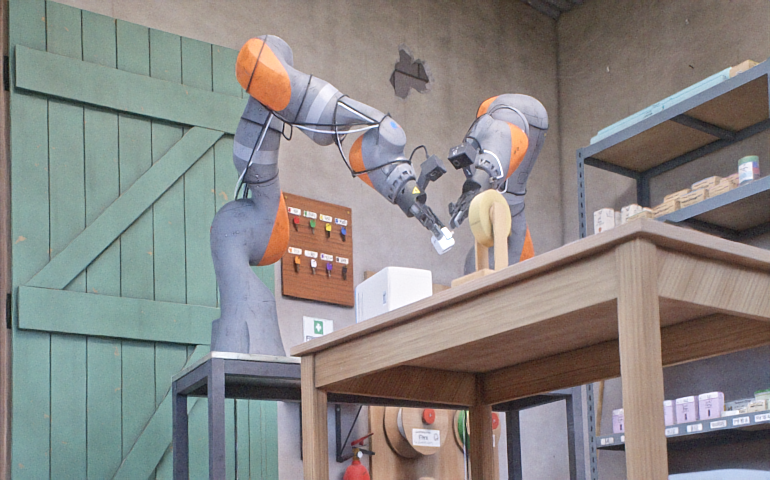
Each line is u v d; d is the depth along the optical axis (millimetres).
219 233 2985
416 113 4535
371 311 2512
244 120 2901
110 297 3422
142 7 3743
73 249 3380
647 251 1776
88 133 3470
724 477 2008
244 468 3621
